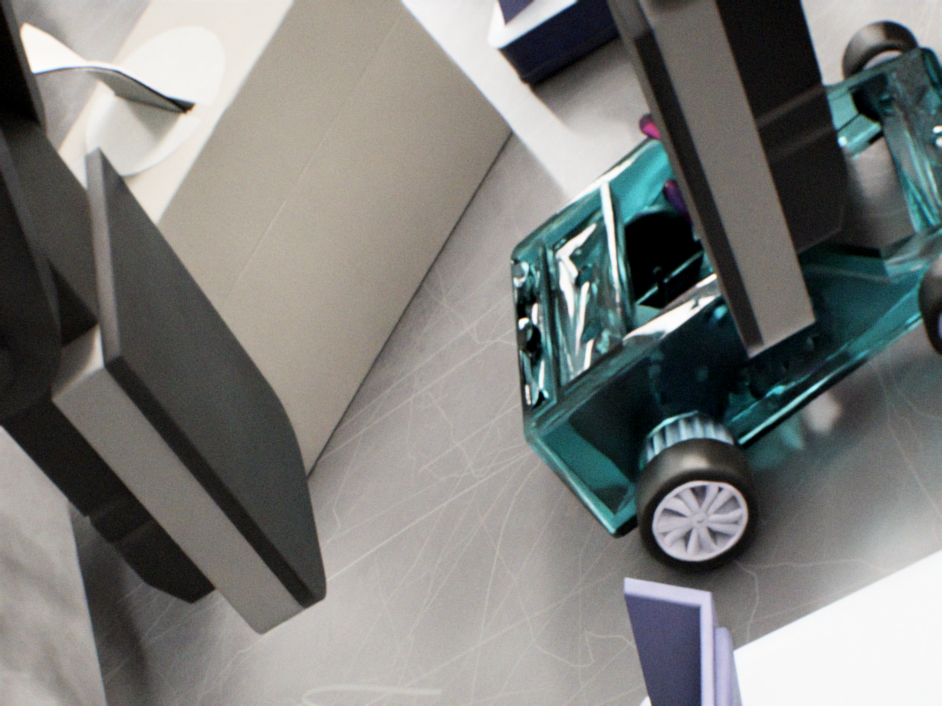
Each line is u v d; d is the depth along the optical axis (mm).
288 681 435
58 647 423
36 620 423
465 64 519
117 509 138
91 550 562
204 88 447
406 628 407
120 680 505
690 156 120
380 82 451
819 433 332
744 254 129
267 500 144
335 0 437
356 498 450
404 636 406
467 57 521
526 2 464
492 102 495
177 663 483
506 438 412
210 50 459
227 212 439
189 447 129
